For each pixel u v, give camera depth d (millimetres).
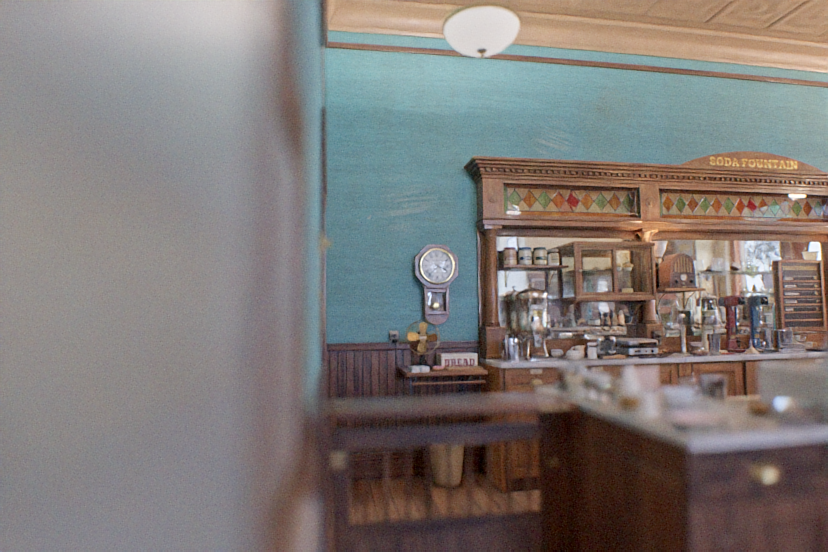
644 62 4688
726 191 4525
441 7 4228
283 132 491
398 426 4087
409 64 4330
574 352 3881
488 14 2746
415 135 4291
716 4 4211
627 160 4583
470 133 4369
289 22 617
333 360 4046
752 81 4862
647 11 4321
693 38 4665
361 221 4167
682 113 4710
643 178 4345
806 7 4234
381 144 4240
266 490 447
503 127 4420
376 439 2031
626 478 1693
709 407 1851
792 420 1513
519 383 3718
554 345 4289
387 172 4230
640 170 4312
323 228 2343
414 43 4351
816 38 4733
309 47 1126
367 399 2164
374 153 4225
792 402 1614
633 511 1651
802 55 4899
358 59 4264
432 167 4294
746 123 4814
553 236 4368
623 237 4471
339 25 4226
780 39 4730
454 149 4336
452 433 2080
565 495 2124
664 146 4654
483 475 4069
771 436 1432
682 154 4677
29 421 104
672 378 3907
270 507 446
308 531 827
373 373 4087
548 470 2130
